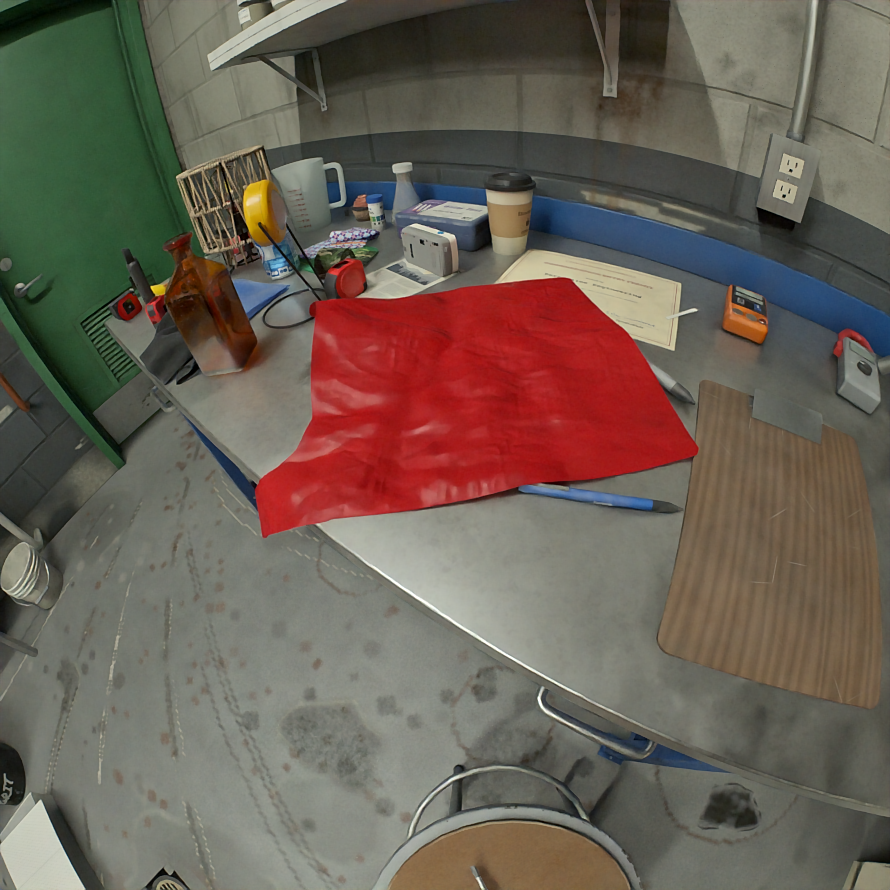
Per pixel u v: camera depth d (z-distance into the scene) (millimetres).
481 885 269
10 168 676
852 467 303
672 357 439
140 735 783
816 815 495
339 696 941
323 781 771
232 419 413
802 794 146
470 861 301
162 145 1129
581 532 299
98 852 449
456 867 296
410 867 296
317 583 1183
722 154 442
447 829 340
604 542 291
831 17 184
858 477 294
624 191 587
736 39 300
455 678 974
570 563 283
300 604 1134
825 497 286
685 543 279
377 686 963
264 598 1146
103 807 572
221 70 805
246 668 984
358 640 1057
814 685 182
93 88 796
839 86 251
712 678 209
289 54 646
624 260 628
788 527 273
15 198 760
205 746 801
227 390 450
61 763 626
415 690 954
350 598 1148
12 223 796
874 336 428
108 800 596
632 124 494
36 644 914
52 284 1075
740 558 263
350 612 1117
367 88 682
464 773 653
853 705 161
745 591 244
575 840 309
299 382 447
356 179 897
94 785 616
